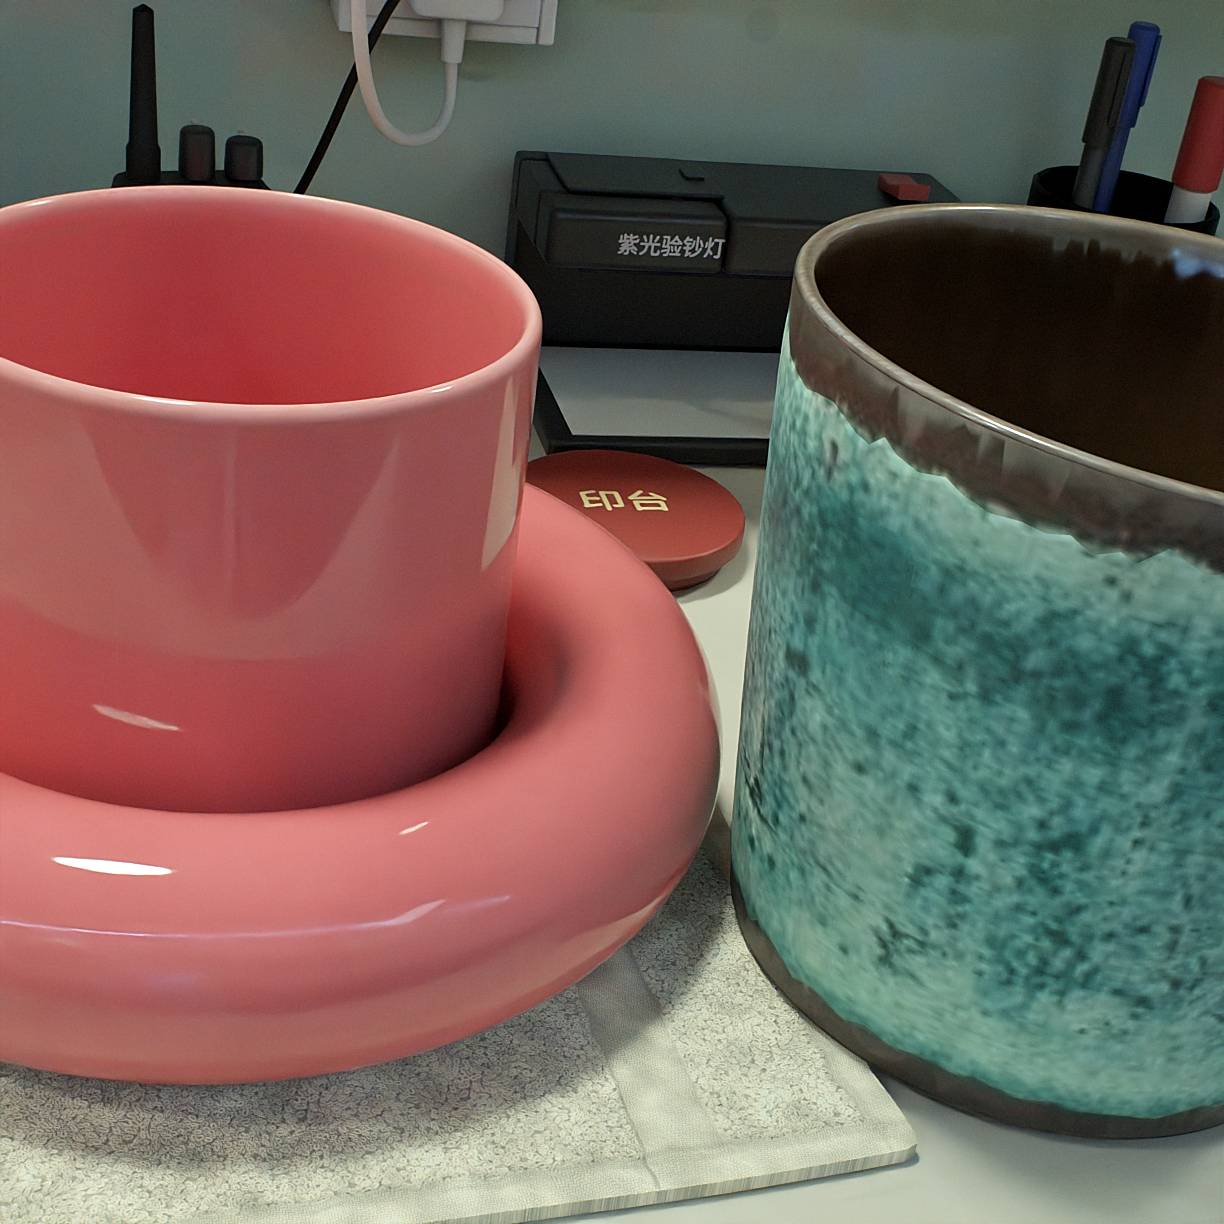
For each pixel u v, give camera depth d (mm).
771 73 810
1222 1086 435
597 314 807
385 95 778
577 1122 423
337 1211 393
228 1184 395
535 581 528
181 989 385
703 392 783
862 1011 443
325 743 434
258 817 411
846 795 421
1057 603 365
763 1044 453
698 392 783
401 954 398
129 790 432
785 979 464
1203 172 775
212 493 394
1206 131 767
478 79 783
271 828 405
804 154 832
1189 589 354
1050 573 363
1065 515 357
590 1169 411
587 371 788
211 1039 389
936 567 379
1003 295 509
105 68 749
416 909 400
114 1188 391
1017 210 500
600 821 433
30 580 412
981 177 856
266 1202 392
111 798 434
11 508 406
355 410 395
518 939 413
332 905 394
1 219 470
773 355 830
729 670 613
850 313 477
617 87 798
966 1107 441
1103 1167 437
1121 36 836
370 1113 418
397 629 430
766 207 755
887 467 383
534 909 415
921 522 379
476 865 410
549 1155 413
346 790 445
